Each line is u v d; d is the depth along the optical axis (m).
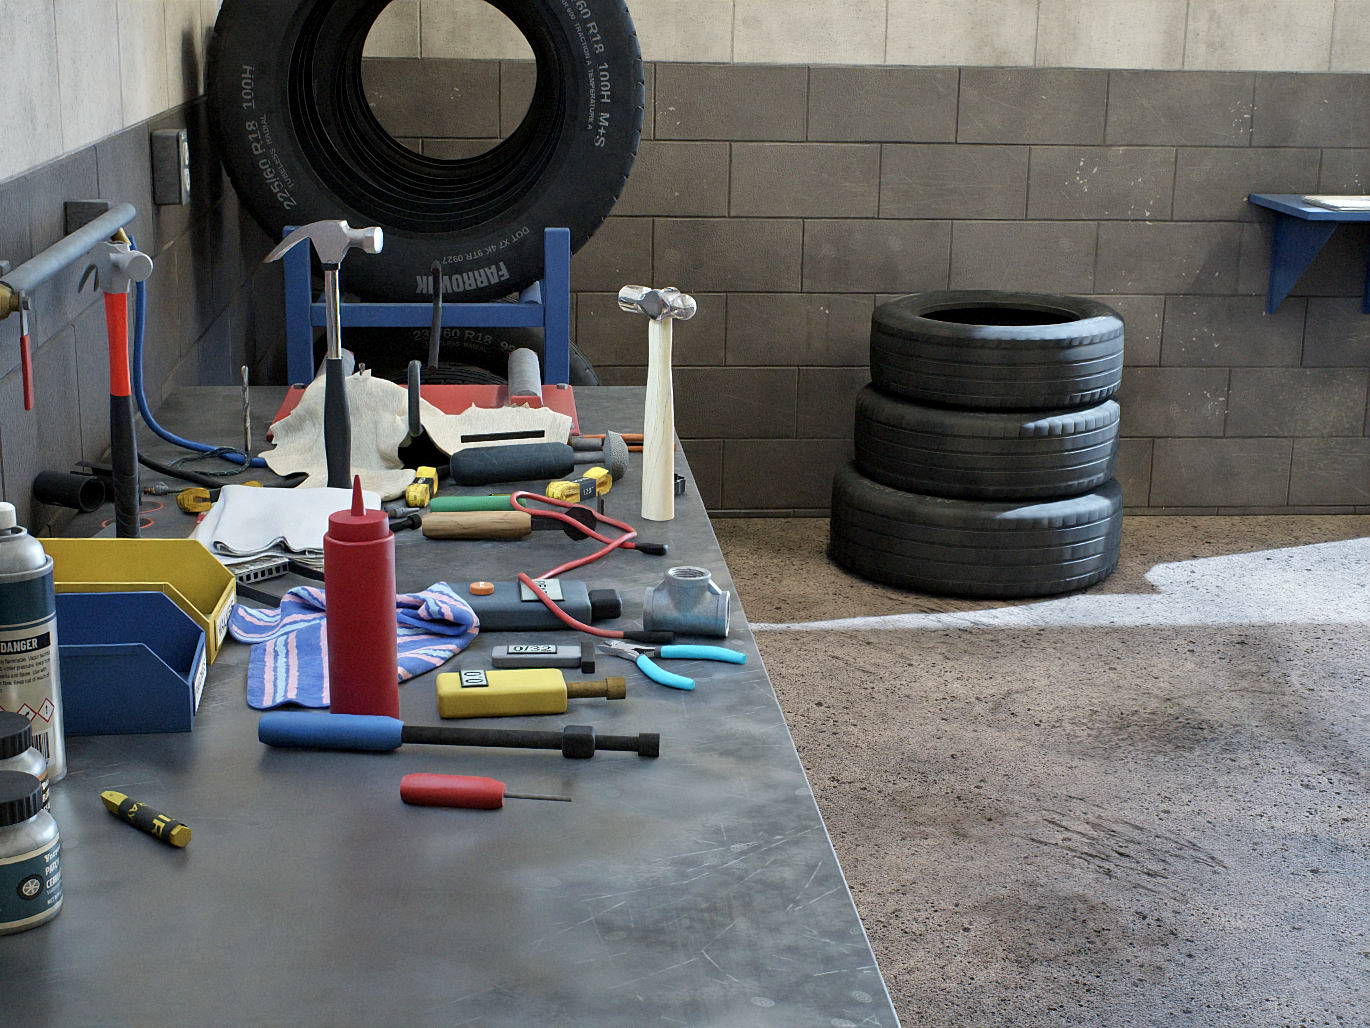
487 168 4.675
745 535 5.433
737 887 1.361
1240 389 5.632
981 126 5.377
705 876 1.376
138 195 2.933
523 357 2.837
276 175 3.368
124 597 1.718
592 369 4.329
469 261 3.434
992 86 5.352
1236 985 3.049
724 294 5.432
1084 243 5.484
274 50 3.320
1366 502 5.754
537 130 4.210
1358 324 5.614
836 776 3.814
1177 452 5.663
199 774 1.532
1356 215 5.100
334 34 3.968
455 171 4.679
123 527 2.013
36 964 1.238
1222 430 5.658
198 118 3.518
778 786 1.531
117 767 1.542
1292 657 4.536
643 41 5.240
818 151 5.355
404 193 4.074
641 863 1.394
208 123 3.638
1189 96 5.406
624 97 3.387
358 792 1.505
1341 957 3.143
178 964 1.241
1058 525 4.865
